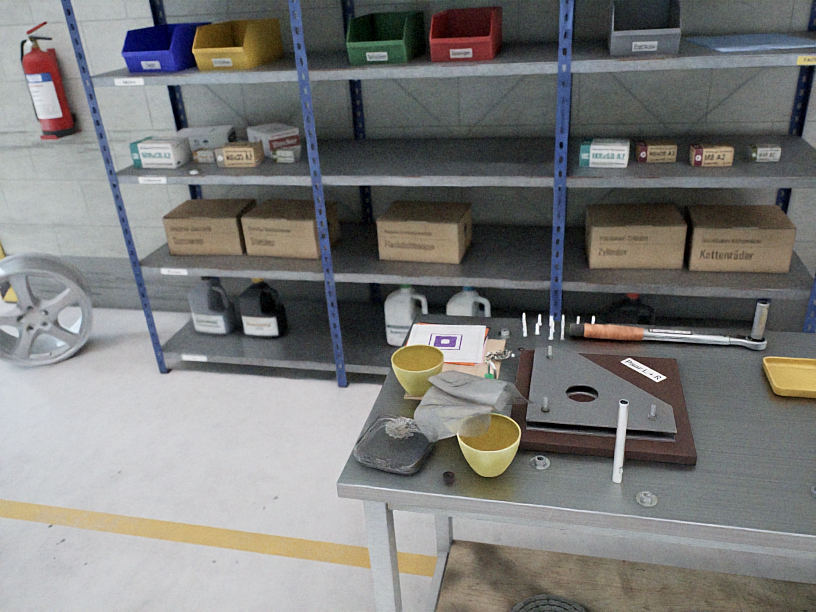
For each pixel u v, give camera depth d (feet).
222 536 7.330
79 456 8.740
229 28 9.115
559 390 3.993
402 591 6.543
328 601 6.492
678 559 6.683
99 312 12.573
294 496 7.825
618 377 4.077
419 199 10.354
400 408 4.161
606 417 3.734
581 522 3.334
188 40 8.727
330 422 9.066
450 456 3.727
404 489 3.515
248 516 7.581
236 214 9.595
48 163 11.551
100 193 11.590
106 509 7.823
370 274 8.874
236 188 10.967
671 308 10.235
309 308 11.290
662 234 8.279
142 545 7.287
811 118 8.679
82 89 10.785
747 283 7.967
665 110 9.020
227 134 9.845
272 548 7.133
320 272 9.034
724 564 6.595
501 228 10.096
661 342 4.669
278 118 10.274
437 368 4.112
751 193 9.248
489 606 5.448
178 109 10.551
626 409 3.261
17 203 12.074
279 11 9.559
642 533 3.439
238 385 10.028
